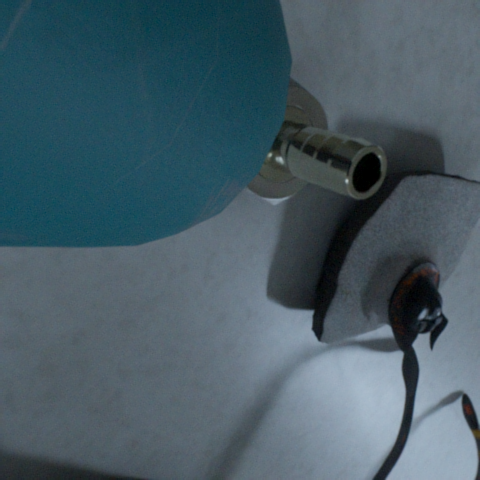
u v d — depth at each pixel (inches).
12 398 5.01
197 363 6.36
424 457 12.61
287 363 7.49
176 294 5.68
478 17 6.74
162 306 5.64
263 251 6.21
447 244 7.56
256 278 6.34
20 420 5.17
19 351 4.84
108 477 6.28
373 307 7.10
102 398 5.69
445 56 6.68
